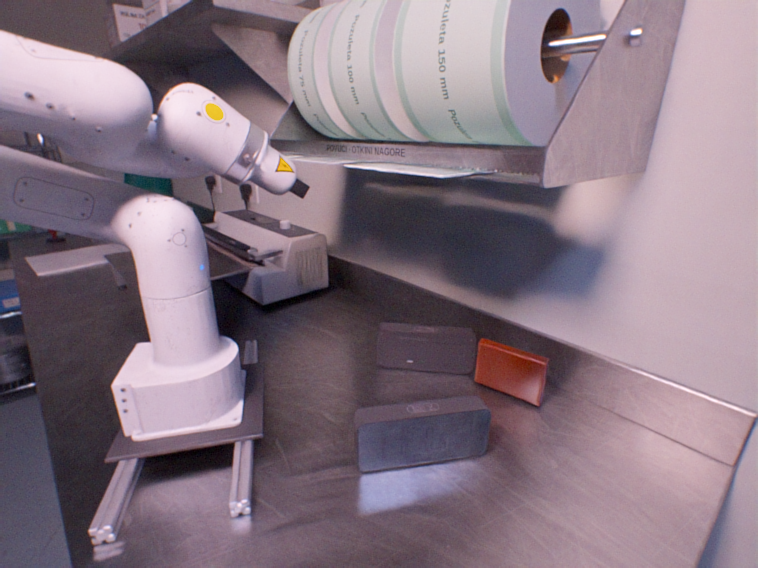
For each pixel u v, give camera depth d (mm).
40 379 672
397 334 684
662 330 541
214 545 407
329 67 568
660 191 505
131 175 1946
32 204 466
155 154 486
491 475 492
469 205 721
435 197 774
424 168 436
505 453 526
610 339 594
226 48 1133
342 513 442
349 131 663
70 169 492
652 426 566
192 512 442
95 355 743
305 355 748
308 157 584
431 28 433
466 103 442
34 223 481
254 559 394
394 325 698
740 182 449
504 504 454
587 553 403
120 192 518
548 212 618
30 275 1137
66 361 723
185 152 467
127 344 781
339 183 985
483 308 752
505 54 383
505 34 376
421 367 701
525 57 405
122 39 1268
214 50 1164
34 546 1345
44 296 998
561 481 485
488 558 397
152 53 1219
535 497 463
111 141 409
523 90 418
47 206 476
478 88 419
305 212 1131
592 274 591
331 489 472
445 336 673
